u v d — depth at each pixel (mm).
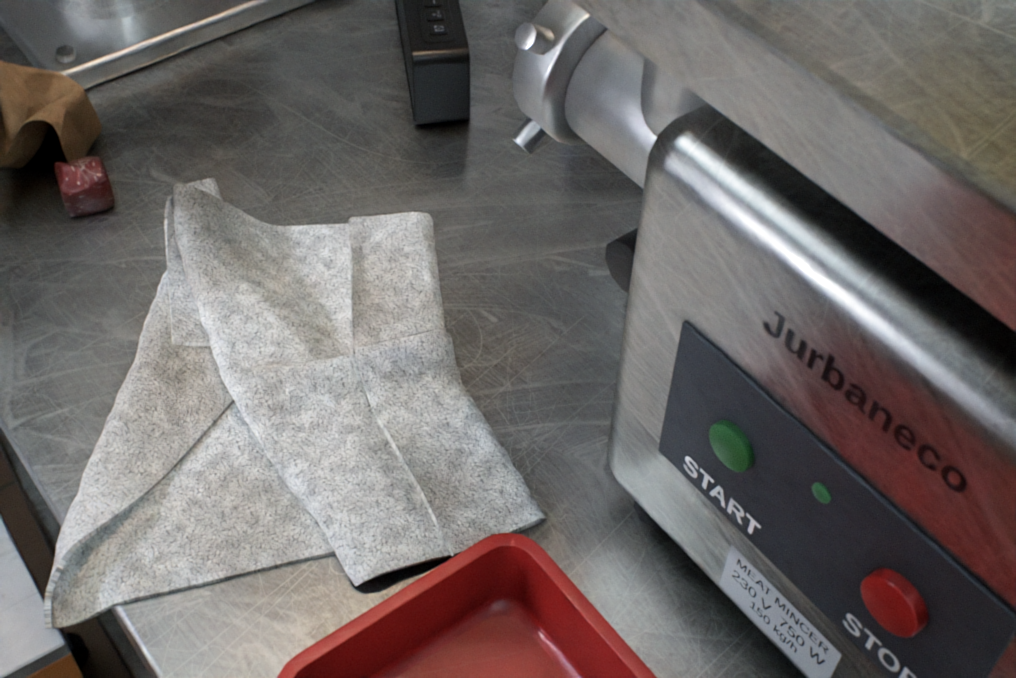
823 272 486
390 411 775
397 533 712
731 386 562
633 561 718
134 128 967
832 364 498
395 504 722
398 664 667
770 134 467
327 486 727
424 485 737
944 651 520
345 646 632
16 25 1017
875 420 492
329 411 769
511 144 960
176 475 749
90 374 804
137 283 858
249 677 668
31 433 773
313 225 893
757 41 426
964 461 461
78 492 730
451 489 739
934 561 498
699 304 557
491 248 885
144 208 908
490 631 683
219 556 713
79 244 882
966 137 475
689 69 488
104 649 1656
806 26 521
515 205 915
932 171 398
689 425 608
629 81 687
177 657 675
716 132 528
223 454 760
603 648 635
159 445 757
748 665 676
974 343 454
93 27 1016
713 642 685
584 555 720
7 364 809
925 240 425
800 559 580
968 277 418
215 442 766
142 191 920
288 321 812
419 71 928
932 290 469
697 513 647
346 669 644
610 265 645
